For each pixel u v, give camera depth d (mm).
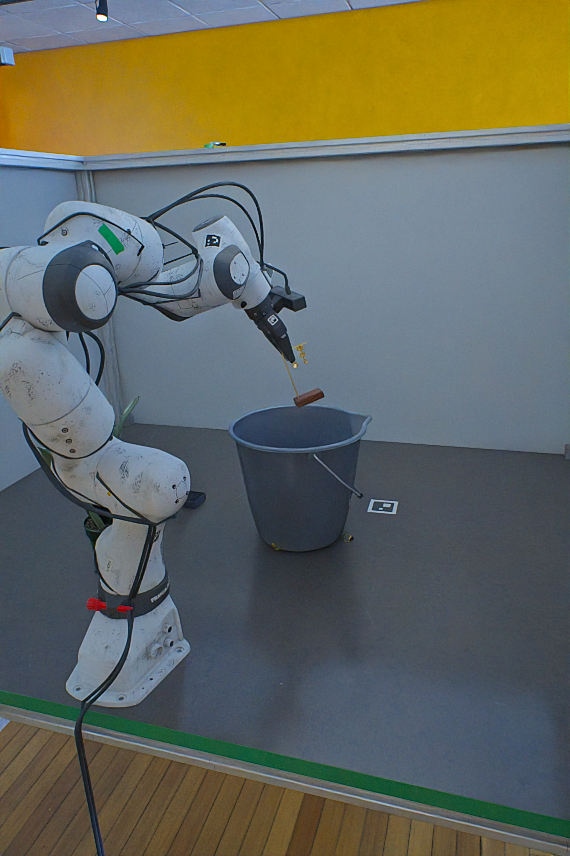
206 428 2219
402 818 1660
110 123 5884
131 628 989
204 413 2202
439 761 870
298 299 1256
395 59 5008
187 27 5296
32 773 1836
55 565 1390
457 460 1867
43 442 886
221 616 1196
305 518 1343
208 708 977
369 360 1960
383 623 1158
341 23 5036
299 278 1938
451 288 1815
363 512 1576
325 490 1323
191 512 1610
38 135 6141
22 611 1233
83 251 777
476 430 1935
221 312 2054
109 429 907
